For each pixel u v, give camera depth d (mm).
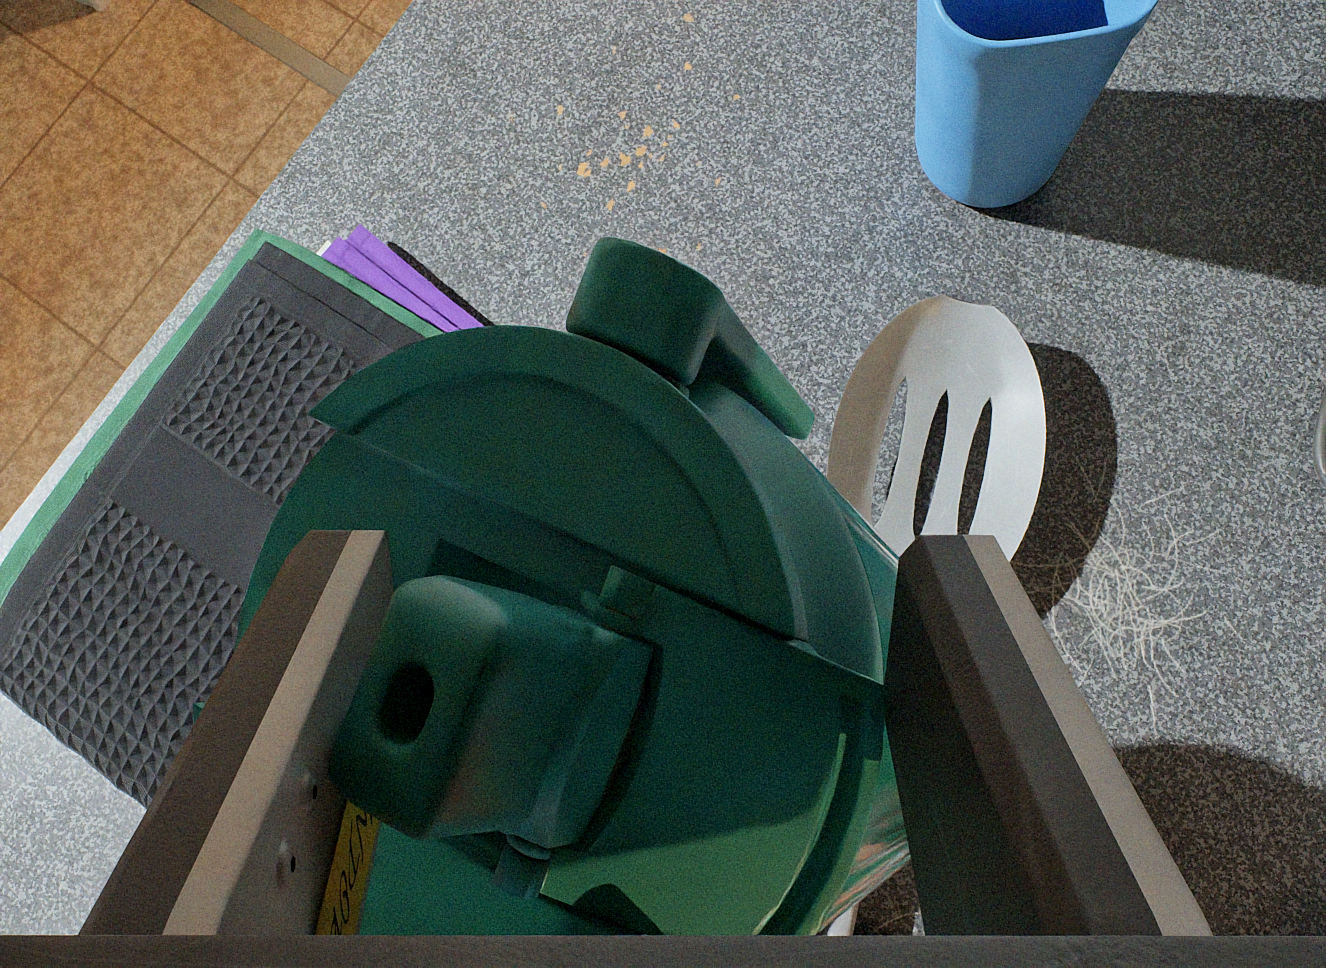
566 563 130
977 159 402
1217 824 371
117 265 1530
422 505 136
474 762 97
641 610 117
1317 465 396
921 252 434
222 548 398
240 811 82
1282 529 395
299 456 405
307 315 420
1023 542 401
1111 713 383
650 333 127
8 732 412
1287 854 367
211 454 408
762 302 434
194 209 1544
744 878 122
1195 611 390
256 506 401
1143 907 75
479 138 464
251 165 1556
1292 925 361
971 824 93
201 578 395
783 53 463
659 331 127
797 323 431
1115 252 428
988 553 116
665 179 452
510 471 128
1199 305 420
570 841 117
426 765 94
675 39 469
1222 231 427
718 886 121
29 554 410
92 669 390
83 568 400
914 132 449
